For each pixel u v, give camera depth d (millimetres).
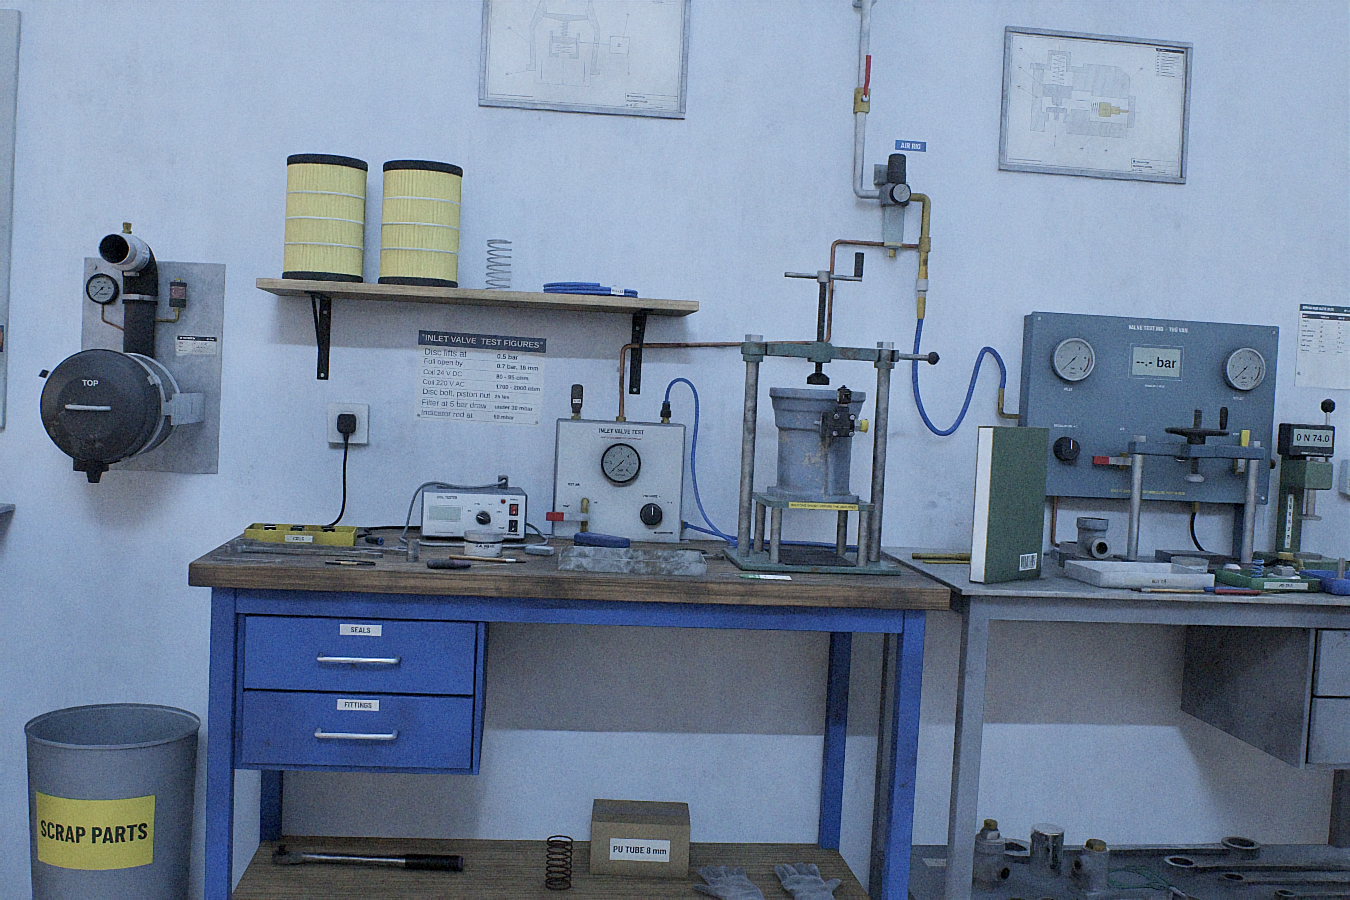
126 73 2753
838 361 2937
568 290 2668
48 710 2798
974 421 2975
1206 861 2923
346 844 2792
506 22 2825
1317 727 2483
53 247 2755
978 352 2969
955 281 2956
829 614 2371
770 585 2312
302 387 2821
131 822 2479
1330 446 2897
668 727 2937
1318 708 2482
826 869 2786
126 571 2801
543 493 2884
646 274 2885
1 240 2722
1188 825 3075
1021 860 2866
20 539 2776
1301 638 2517
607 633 2913
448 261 2680
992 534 2423
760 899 2569
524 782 2910
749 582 2311
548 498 2886
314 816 2866
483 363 2856
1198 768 3070
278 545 2429
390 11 2803
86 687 2804
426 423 2852
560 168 2855
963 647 2419
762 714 2957
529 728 2905
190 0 2759
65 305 2763
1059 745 3032
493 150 2839
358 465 2841
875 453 2579
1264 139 3015
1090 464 2929
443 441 2857
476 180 2838
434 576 2252
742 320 2911
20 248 2748
